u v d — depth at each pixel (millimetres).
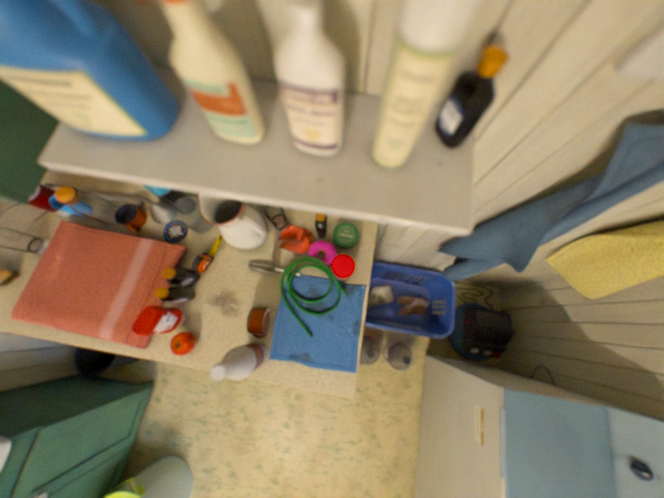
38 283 843
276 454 1516
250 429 1552
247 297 877
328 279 894
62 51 291
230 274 900
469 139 437
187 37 274
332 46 278
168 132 435
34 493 964
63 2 269
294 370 813
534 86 403
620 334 1002
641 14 300
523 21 326
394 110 308
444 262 1456
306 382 803
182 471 1437
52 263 864
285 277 898
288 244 930
